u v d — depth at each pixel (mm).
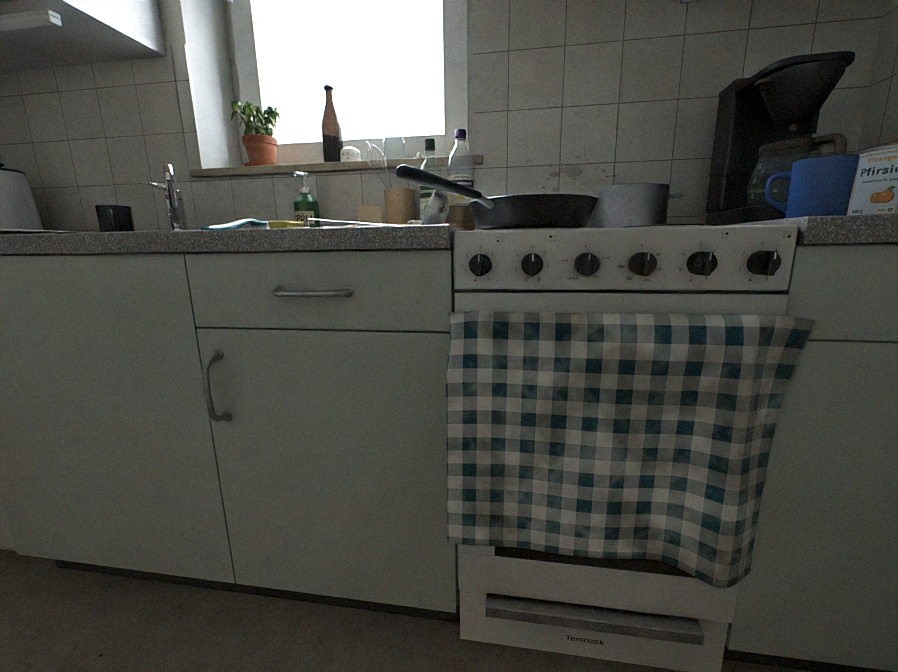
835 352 589
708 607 698
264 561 853
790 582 677
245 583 875
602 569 715
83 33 1105
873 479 619
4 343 837
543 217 658
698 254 566
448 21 1265
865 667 688
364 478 767
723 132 944
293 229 671
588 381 572
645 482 596
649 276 602
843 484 628
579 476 602
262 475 804
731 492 551
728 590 685
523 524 642
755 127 909
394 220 1145
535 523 637
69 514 916
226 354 757
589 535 620
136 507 878
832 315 579
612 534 616
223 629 883
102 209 1113
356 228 653
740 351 528
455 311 655
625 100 1073
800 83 767
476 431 616
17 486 923
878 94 958
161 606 942
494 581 757
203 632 877
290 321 720
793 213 663
